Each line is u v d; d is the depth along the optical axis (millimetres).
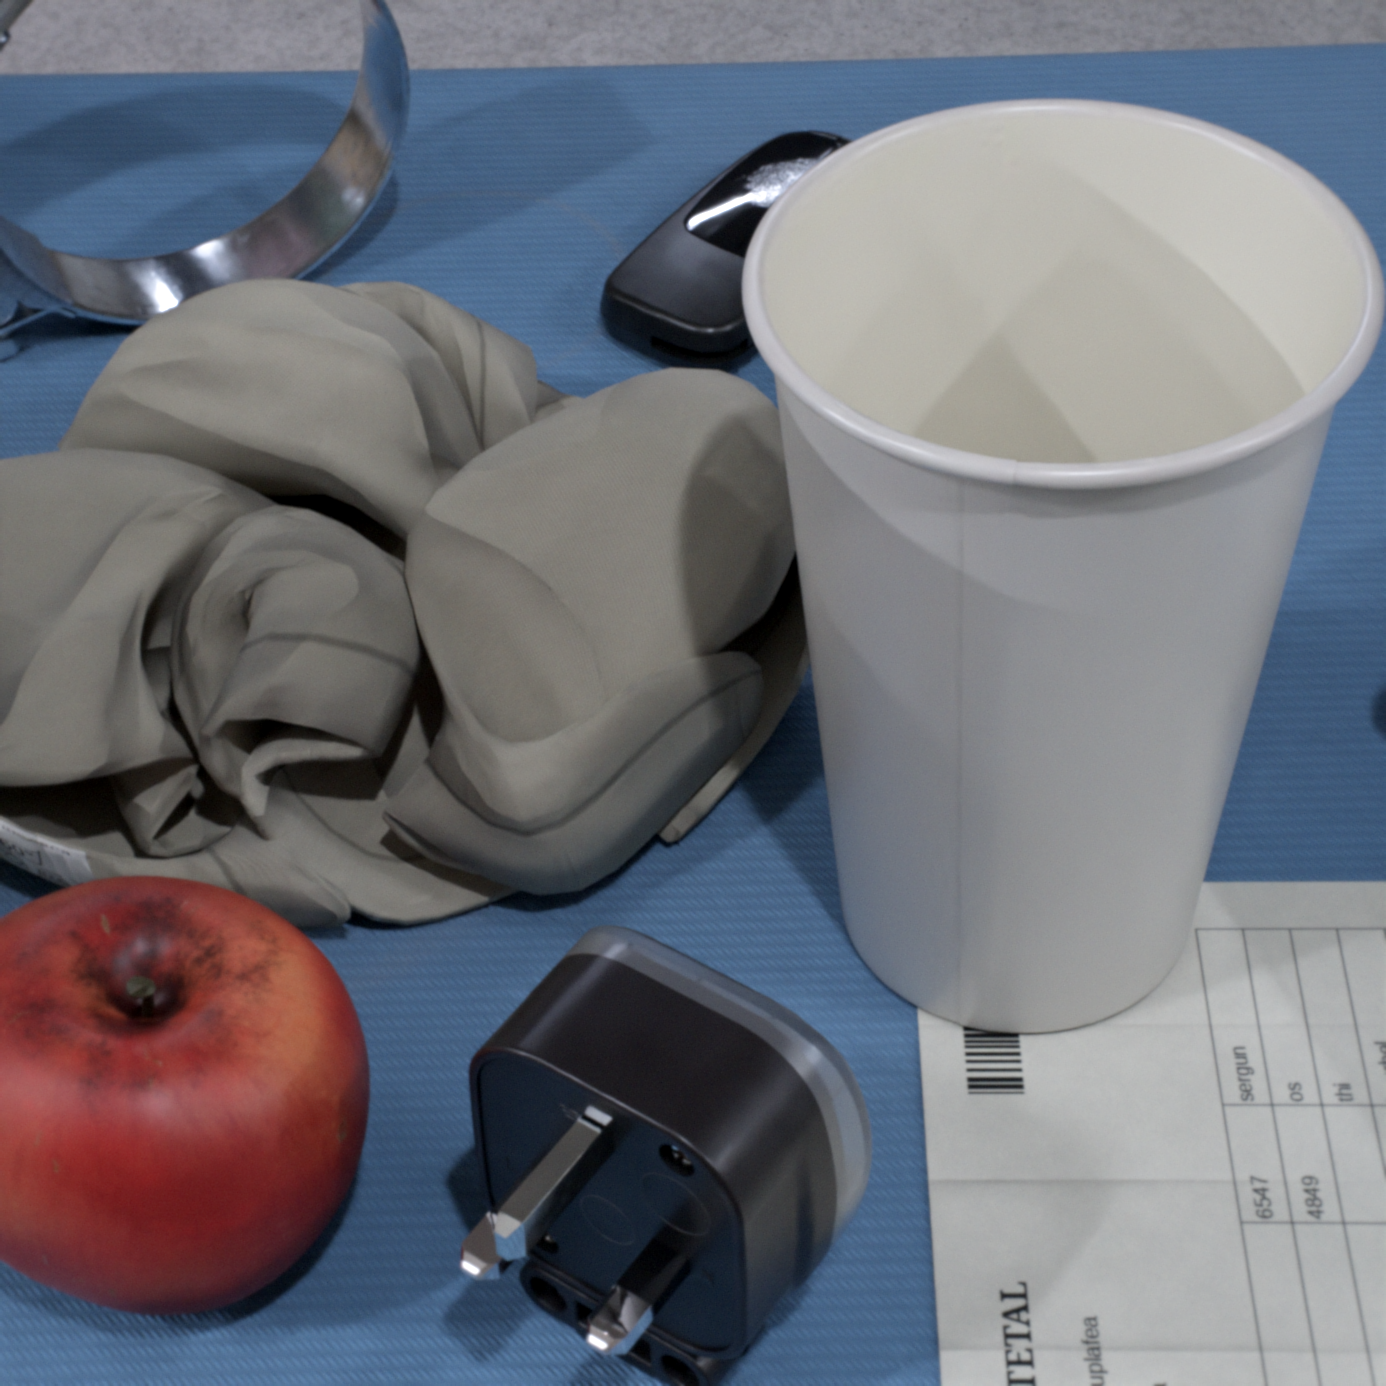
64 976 449
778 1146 421
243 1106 438
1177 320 477
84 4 2361
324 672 505
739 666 533
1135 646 433
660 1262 432
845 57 2297
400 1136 495
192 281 653
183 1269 442
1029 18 2329
